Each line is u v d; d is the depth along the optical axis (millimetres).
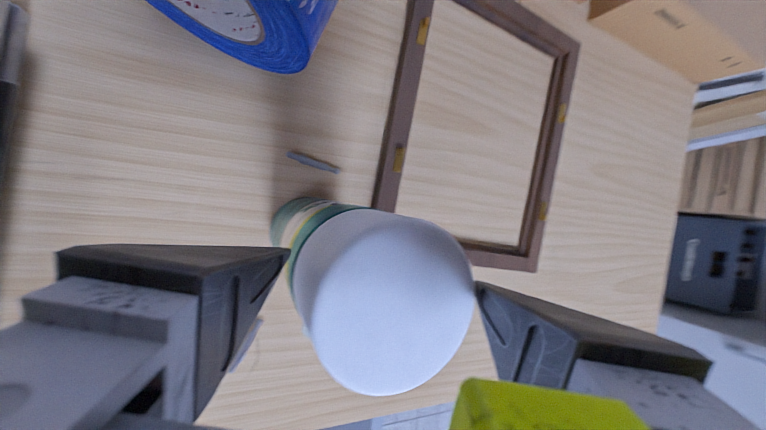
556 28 347
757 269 1403
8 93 160
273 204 255
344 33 266
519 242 373
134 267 54
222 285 63
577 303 437
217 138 234
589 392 52
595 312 457
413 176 307
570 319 68
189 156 227
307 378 281
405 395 328
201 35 216
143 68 211
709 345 1141
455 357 352
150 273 54
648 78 457
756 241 1414
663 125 486
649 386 52
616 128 436
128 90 209
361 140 281
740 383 1064
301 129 258
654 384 53
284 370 272
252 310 84
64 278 54
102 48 202
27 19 183
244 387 259
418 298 100
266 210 253
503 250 357
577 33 385
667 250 527
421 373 103
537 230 366
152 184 220
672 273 1453
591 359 57
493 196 353
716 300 1311
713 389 1122
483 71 331
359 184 284
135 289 53
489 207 352
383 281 94
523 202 374
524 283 388
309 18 156
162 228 224
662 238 517
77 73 198
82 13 196
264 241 255
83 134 202
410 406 333
